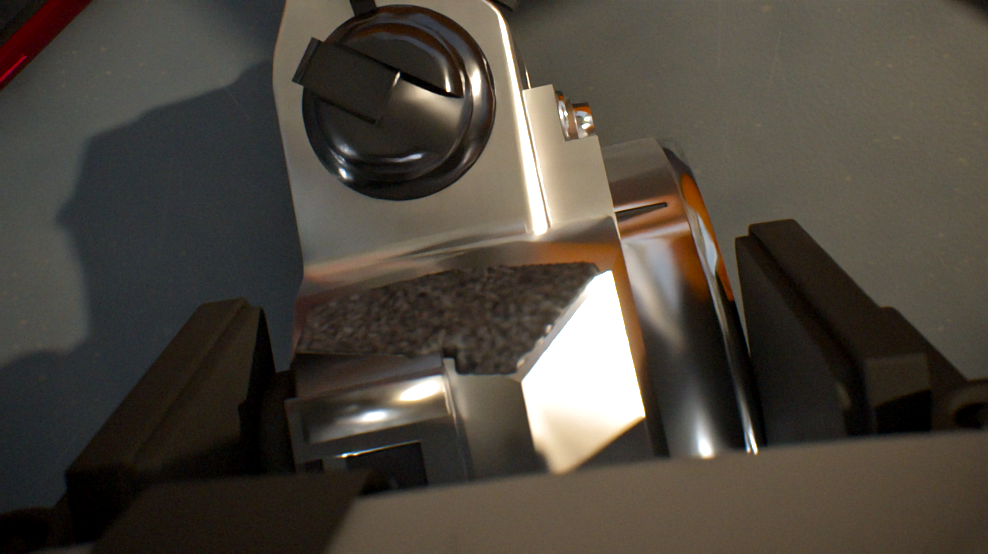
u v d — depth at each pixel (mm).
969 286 179
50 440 191
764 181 184
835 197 183
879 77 184
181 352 109
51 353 193
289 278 190
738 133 185
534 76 190
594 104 188
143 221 194
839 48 185
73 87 198
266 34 195
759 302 112
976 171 181
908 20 185
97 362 192
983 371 178
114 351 192
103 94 197
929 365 97
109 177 195
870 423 84
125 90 197
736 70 187
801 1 187
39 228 195
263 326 124
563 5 191
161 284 192
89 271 194
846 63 185
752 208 184
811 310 97
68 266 194
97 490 87
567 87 189
